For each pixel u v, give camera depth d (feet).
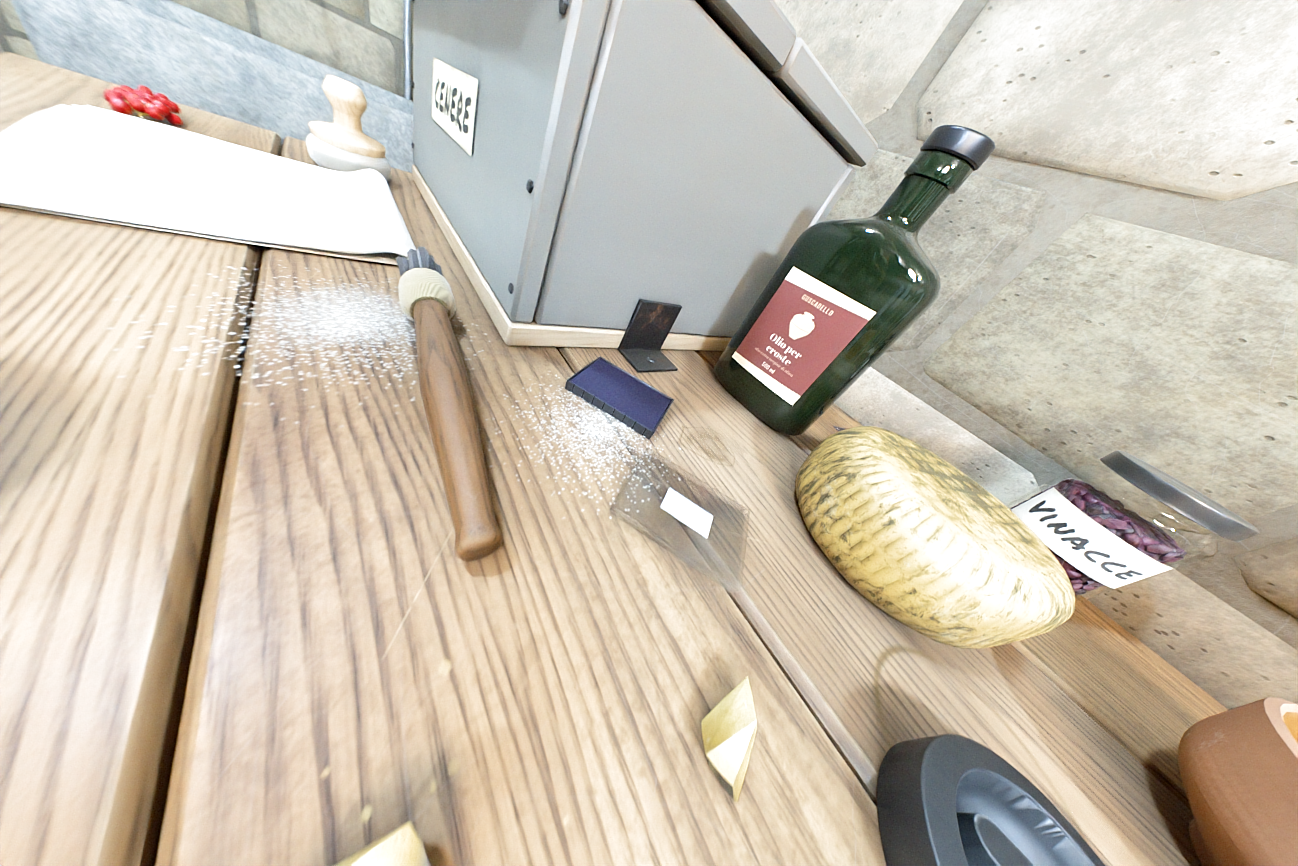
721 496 0.662
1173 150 0.766
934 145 0.648
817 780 0.367
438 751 0.282
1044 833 0.369
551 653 0.363
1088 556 0.715
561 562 0.442
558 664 0.358
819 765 0.379
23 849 0.195
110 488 0.329
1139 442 0.837
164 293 0.525
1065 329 0.907
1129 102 0.801
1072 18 0.850
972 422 1.070
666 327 0.997
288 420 0.448
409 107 4.061
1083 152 0.858
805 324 0.832
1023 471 0.991
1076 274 0.885
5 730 0.220
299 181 0.969
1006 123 0.950
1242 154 0.709
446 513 0.434
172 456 0.368
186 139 0.888
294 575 0.332
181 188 0.721
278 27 3.326
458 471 0.419
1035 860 0.366
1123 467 0.701
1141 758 0.571
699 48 0.559
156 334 0.468
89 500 0.316
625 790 0.306
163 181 0.715
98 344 0.428
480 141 0.770
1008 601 0.462
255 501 0.366
